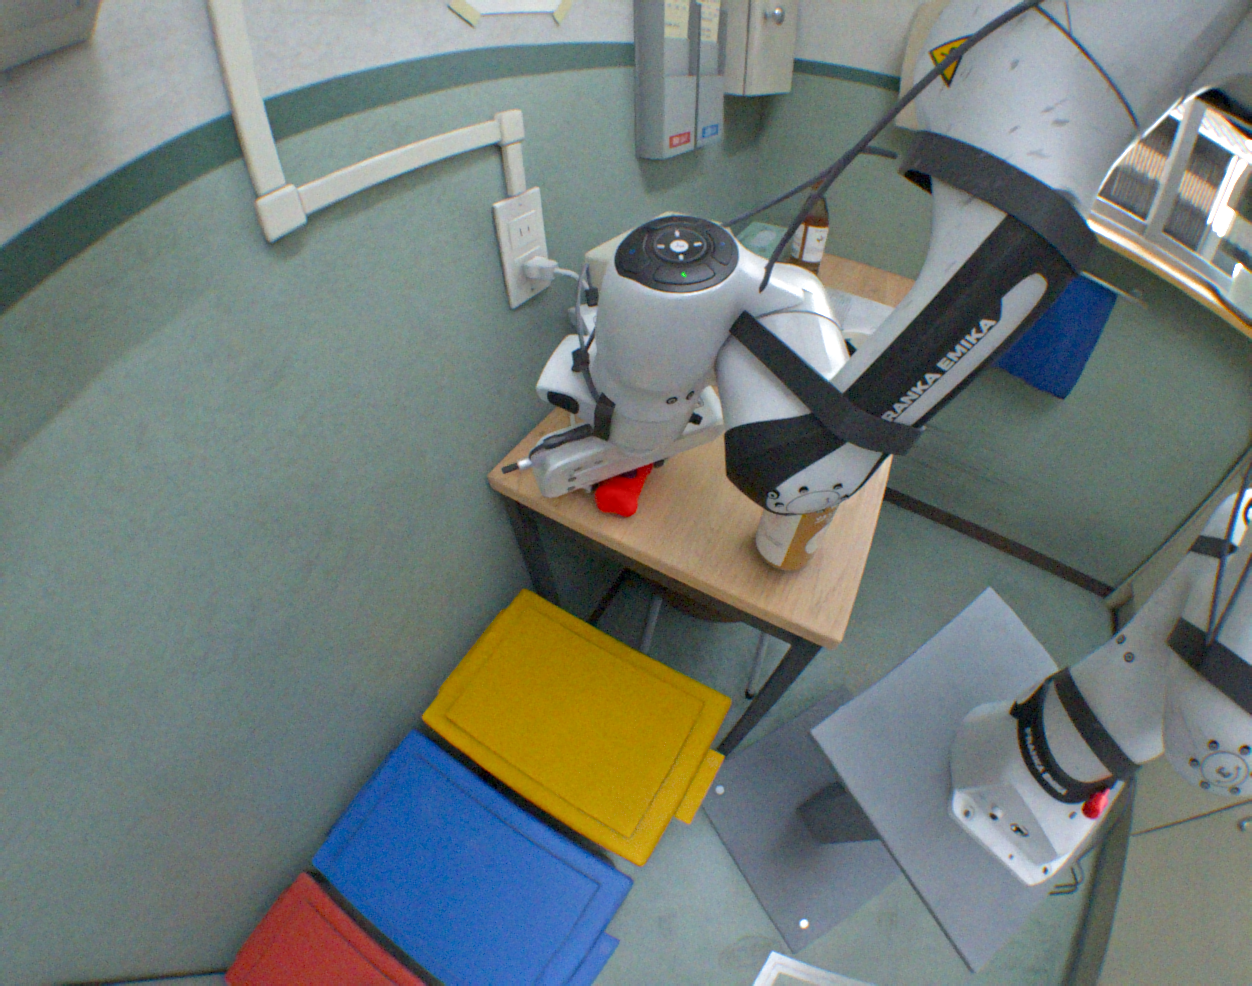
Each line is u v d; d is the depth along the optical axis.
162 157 0.158
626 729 0.572
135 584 0.232
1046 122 0.115
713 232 0.256
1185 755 0.126
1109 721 0.230
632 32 0.449
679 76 0.513
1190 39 0.055
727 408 0.305
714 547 0.500
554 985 0.364
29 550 0.150
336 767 0.492
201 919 0.292
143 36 0.103
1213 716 0.113
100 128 0.113
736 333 0.291
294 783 0.428
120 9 0.082
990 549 1.315
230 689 0.330
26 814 0.128
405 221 0.344
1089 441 0.935
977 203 0.149
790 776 0.929
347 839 0.460
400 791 0.506
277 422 0.314
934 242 0.174
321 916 0.381
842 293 0.891
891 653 1.120
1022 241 0.140
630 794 0.517
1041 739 0.294
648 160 0.612
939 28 0.133
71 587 0.182
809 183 0.243
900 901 0.723
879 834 0.371
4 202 0.083
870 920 0.706
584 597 1.069
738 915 0.747
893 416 0.224
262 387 0.292
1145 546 0.967
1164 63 0.069
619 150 0.547
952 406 1.124
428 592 0.565
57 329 0.141
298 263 0.279
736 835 0.851
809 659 0.484
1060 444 0.994
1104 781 0.255
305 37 0.190
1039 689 0.329
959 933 0.285
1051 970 0.504
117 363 0.186
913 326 0.189
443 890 0.429
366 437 0.402
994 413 1.063
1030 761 0.302
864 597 1.233
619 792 0.519
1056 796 0.278
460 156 0.358
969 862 0.333
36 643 0.156
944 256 0.170
